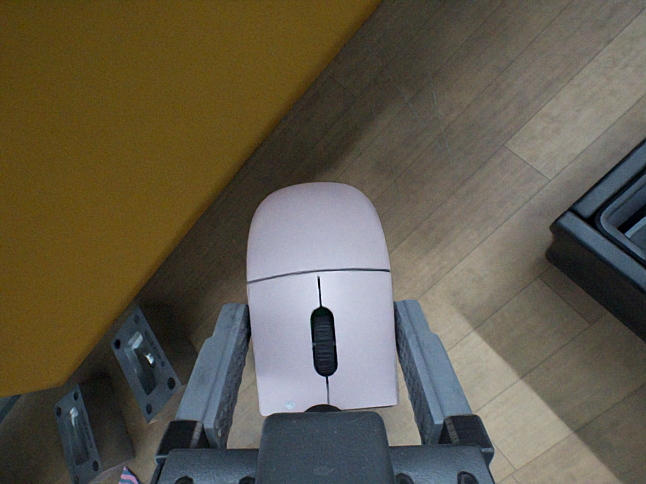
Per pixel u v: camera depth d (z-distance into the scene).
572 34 0.238
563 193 0.229
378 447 0.064
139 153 0.154
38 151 0.127
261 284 0.139
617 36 0.225
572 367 0.214
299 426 0.068
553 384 0.218
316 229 0.144
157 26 0.121
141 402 0.330
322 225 0.145
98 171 0.148
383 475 0.060
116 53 0.120
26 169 0.129
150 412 0.323
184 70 0.139
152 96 0.139
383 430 0.068
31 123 0.119
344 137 0.310
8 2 0.093
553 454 0.213
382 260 0.143
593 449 0.204
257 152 0.354
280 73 0.169
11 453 0.495
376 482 0.059
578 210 0.126
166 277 0.390
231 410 0.114
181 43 0.131
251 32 0.144
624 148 0.217
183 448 0.088
